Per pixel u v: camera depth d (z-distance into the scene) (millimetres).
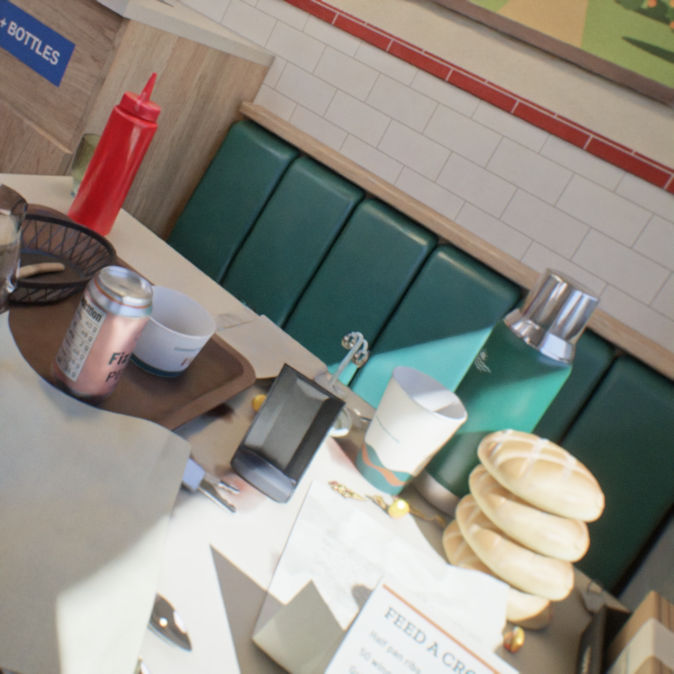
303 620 477
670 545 1064
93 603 452
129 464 581
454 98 1445
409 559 669
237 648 491
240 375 803
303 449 658
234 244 1545
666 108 1248
